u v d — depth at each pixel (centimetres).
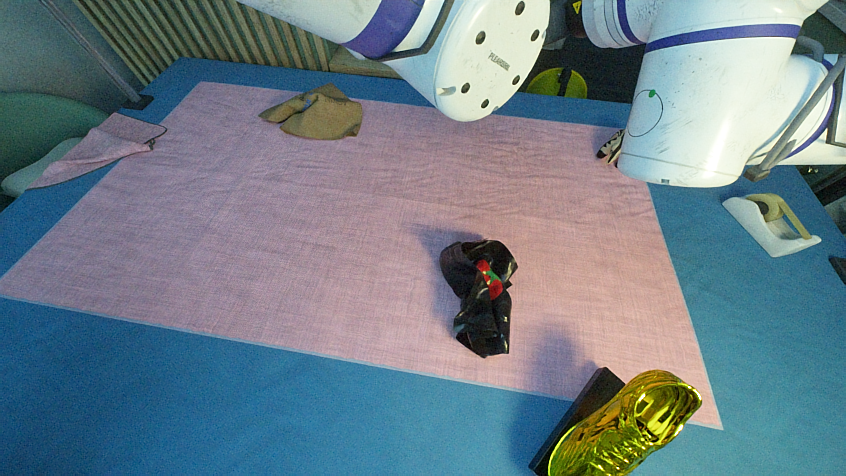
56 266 59.5
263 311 55.1
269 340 52.3
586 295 57.3
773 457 44.2
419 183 72.2
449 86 19.0
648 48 27.5
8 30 109.8
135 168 74.0
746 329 54.2
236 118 84.7
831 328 54.5
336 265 60.2
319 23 15.6
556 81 162.3
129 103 86.3
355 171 74.2
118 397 47.5
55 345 51.7
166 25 101.4
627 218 67.2
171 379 49.0
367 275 59.1
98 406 46.8
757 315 55.7
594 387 46.4
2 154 106.7
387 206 68.4
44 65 120.4
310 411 46.7
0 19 107.6
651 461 43.8
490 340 49.4
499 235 64.4
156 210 67.2
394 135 81.4
